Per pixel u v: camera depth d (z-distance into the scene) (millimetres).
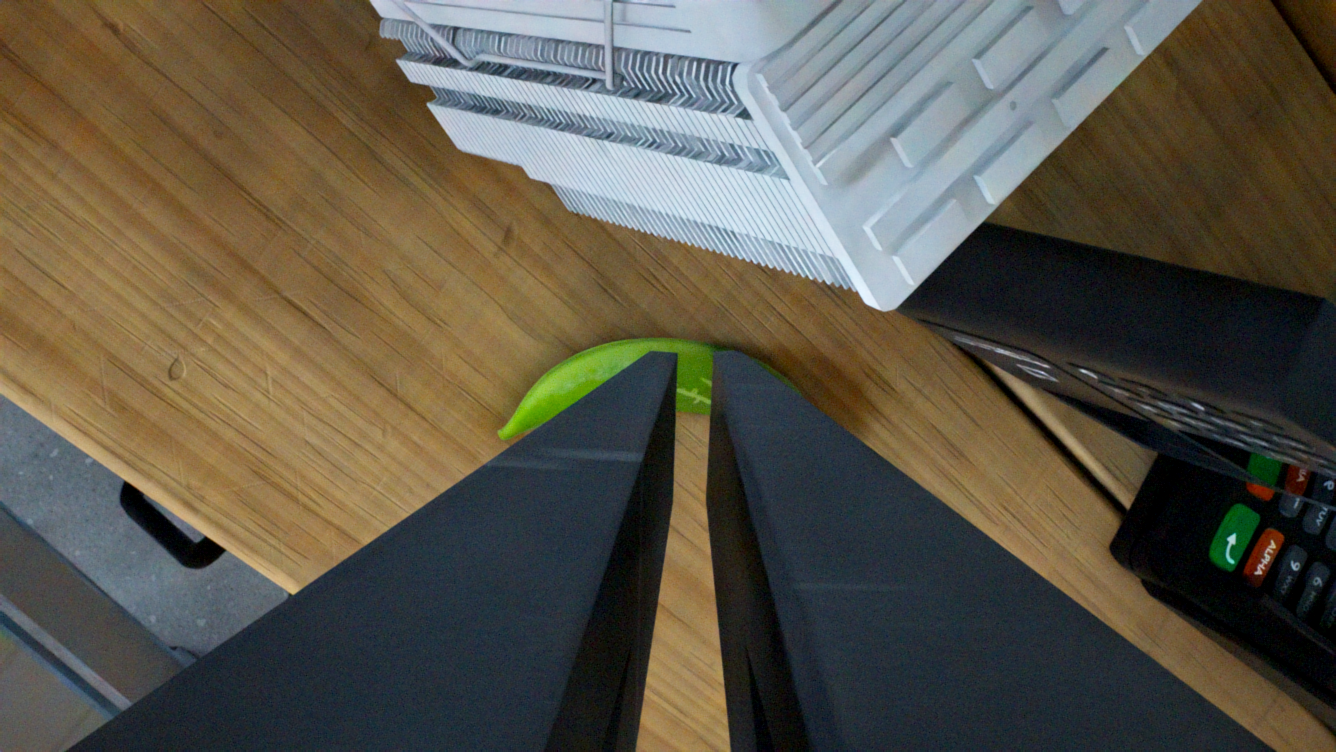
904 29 251
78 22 346
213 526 381
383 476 400
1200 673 557
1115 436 516
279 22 368
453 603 78
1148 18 275
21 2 340
